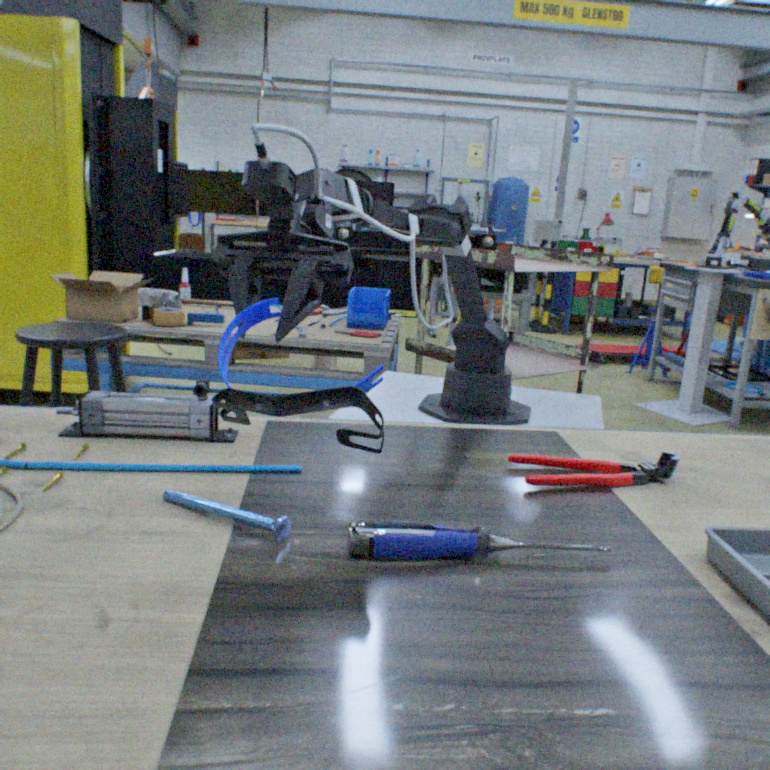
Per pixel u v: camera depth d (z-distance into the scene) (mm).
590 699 469
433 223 1045
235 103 9233
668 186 9865
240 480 797
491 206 9424
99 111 3701
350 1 5347
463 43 9252
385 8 5376
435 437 984
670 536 724
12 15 3465
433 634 530
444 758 410
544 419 1344
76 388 3852
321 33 9103
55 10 3457
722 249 4397
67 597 549
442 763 406
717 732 445
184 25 8437
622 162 9764
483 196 9744
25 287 3782
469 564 638
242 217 9585
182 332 2490
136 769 390
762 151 9401
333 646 508
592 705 463
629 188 9857
